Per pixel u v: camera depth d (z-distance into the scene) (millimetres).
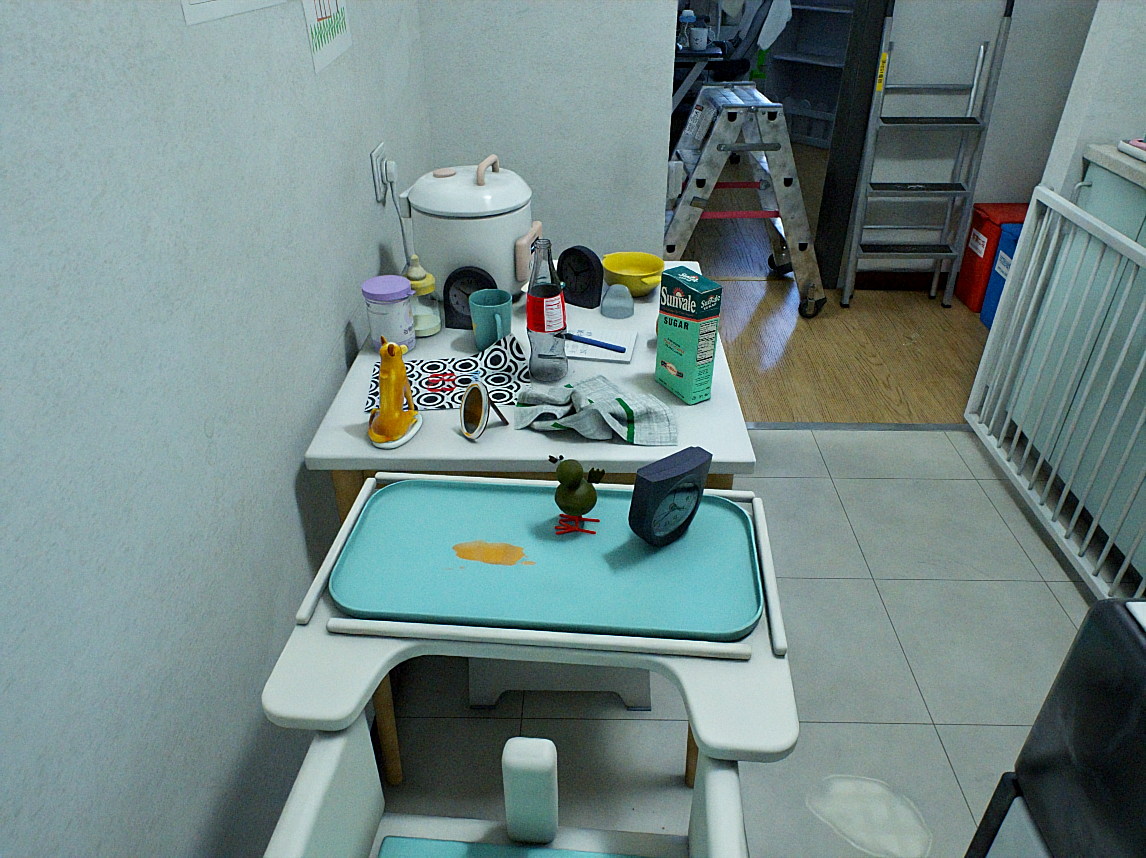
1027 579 1899
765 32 4468
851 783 1454
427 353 1283
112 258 663
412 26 1746
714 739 668
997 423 2383
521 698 1606
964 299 3212
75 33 615
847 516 2092
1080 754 411
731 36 6278
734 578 823
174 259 760
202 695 823
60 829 606
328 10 1193
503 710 1582
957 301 3242
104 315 652
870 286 3333
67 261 606
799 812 1408
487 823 815
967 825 1390
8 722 551
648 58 1854
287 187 1038
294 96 1061
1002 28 2760
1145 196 1764
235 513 894
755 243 3798
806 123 5324
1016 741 1531
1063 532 1935
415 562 841
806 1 5290
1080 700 411
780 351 2872
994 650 1717
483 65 1866
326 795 662
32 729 574
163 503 744
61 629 604
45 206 582
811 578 1898
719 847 616
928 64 2885
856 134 3005
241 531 910
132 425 693
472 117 1929
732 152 4945
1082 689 410
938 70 2895
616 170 1993
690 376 1127
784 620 1785
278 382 1013
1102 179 1911
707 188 2847
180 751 781
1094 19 1887
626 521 898
